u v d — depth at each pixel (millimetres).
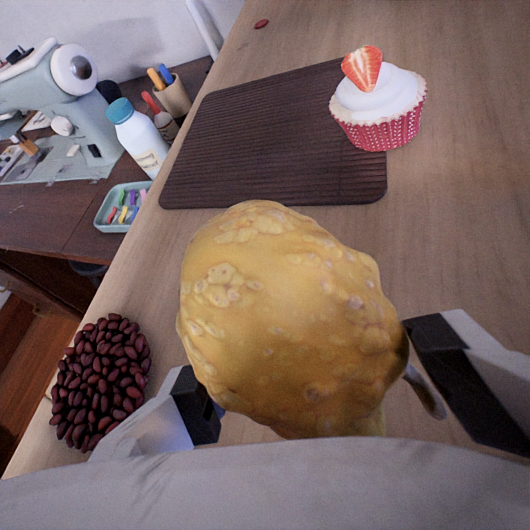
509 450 83
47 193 784
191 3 686
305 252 90
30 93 654
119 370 263
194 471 67
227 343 83
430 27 358
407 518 51
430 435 173
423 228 232
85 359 280
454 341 84
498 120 257
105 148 716
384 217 251
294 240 93
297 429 84
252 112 411
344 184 282
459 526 50
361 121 265
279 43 496
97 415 248
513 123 251
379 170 274
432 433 174
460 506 52
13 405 1402
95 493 73
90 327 302
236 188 340
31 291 1179
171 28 836
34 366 1484
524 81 270
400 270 223
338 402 86
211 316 86
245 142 381
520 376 74
